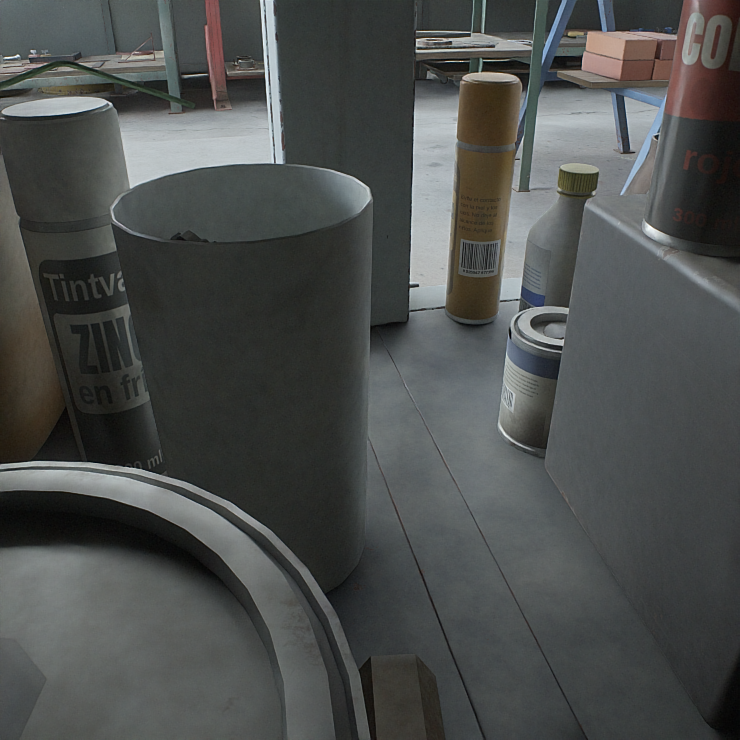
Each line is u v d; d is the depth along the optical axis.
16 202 0.343
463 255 0.625
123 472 0.179
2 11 3.502
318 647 0.131
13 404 0.433
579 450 0.414
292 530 0.342
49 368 0.476
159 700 0.128
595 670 0.339
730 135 0.276
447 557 0.406
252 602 0.141
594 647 0.351
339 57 0.526
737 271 0.287
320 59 0.524
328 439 0.326
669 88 0.295
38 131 0.317
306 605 0.145
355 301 0.305
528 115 2.071
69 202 0.336
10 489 0.170
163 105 3.515
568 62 3.819
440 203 2.091
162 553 0.160
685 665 0.322
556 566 0.398
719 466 0.285
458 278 0.640
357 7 0.511
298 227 0.369
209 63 3.376
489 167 0.578
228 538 0.155
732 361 0.271
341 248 0.282
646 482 0.343
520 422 0.482
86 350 0.377
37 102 0.349
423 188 2.224
